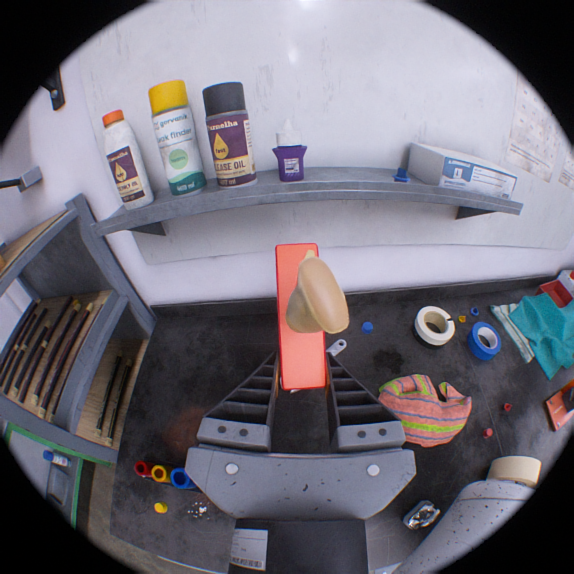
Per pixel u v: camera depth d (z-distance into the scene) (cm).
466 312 60.5
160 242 49.7
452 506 8.9
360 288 65.0
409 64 22.5
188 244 50.7
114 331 75.0
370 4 14.3
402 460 7.6
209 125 25.2
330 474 7.5
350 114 31.5
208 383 52.6
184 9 14.2
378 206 45.0
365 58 23.2
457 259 57.1
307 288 5.1
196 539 24.0
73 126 25.9
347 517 5.6
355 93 28.5
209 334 64.0
